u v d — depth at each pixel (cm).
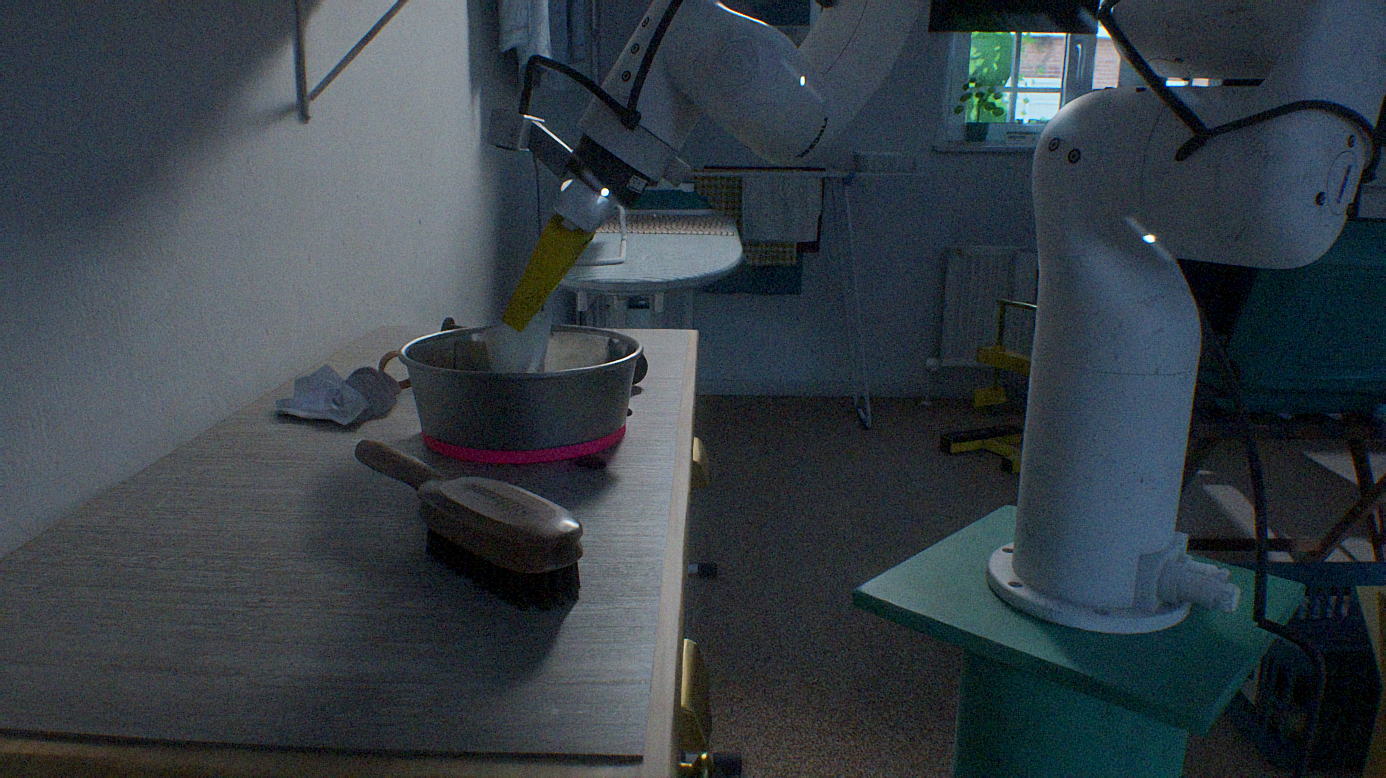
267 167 100.5
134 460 77.3
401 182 144.6
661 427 87.1
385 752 41.7
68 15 67.1
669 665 48.9
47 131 65.4
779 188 348.4
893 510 295.3
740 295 412.8
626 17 387.2
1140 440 58.6
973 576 67.7
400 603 54.4
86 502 70.9
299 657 48.7
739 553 263.6
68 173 68.0
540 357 81.8
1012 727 63.2
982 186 400.4
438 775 40.4
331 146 117.6
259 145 98.5
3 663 47.0
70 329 68.8
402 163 145.0
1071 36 394.0
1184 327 57.9
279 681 46.6
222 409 91.8
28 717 42.7
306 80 108.3
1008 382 419.8
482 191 196.4
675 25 71.8
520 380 73.9
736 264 159.0
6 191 61.5
